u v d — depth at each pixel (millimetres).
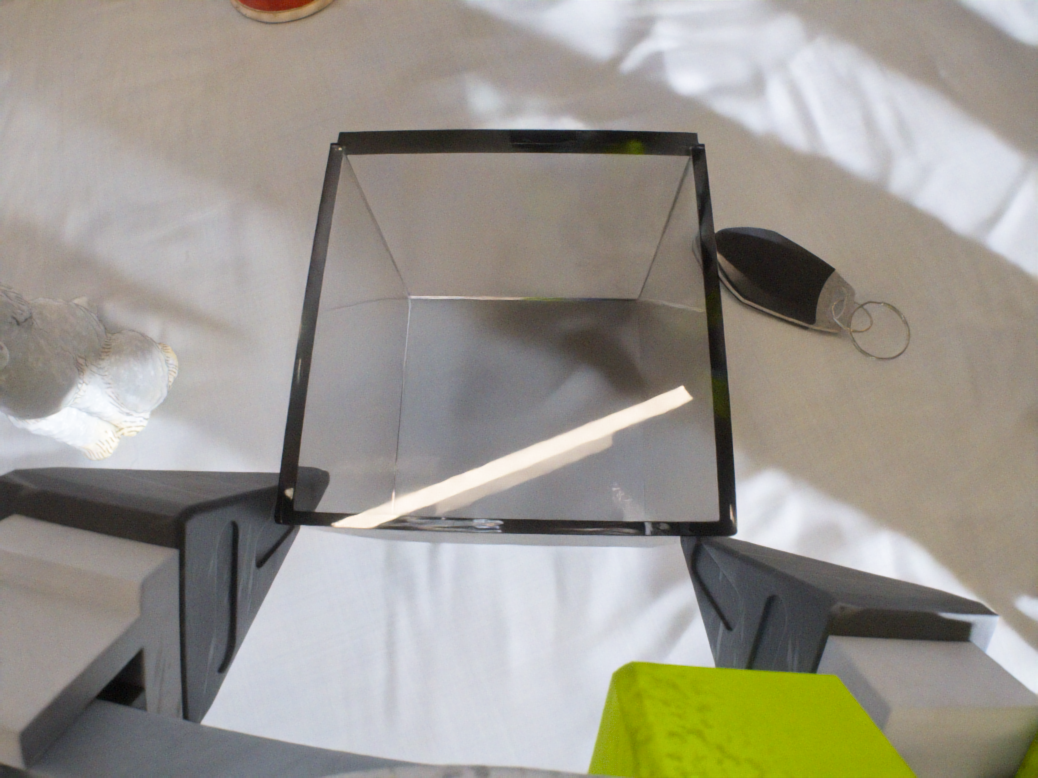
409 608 162
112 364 160
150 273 196
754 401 177
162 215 203
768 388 178
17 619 52
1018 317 183
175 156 211
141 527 65
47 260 200
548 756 150
